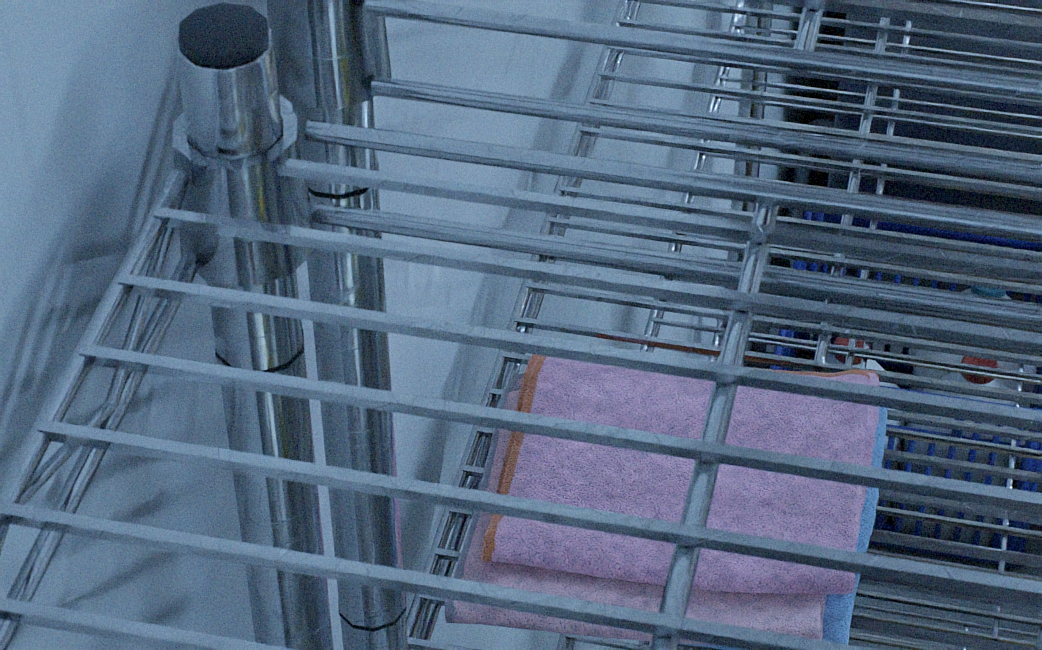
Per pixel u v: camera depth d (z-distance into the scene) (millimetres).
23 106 532
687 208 1152
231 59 553
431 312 1017
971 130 1829
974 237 2901
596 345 524
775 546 479
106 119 586
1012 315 575
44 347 568
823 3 626
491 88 1075
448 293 1048
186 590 716
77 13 556
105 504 630
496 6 1058
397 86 646
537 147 1223
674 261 590
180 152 575
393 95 647
